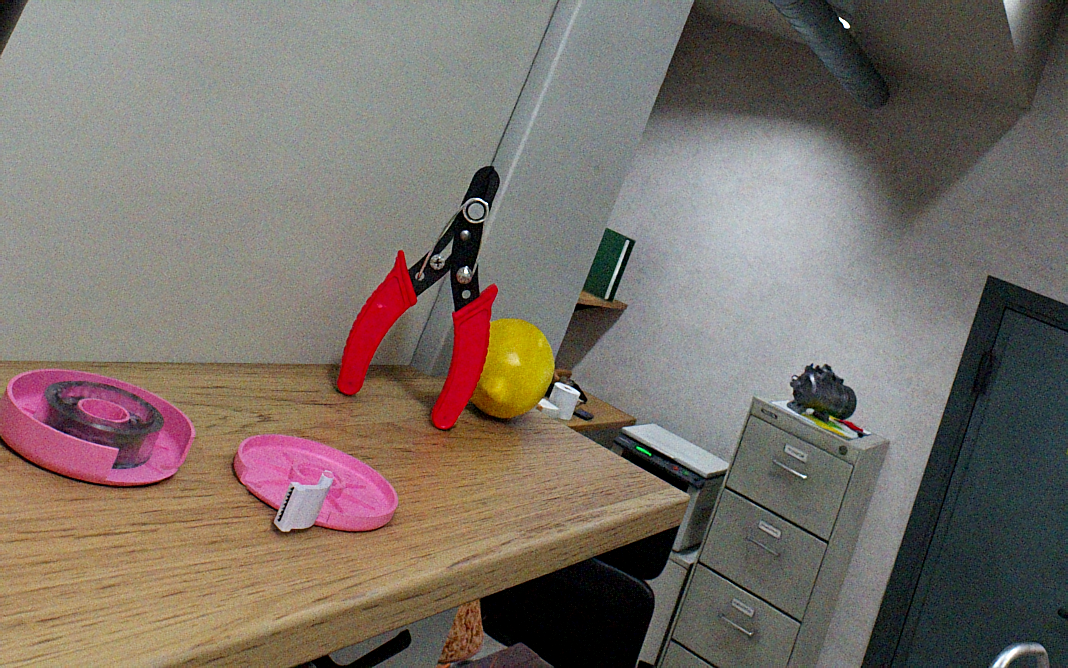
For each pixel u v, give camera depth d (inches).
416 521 17.73
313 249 23.54
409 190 26.03
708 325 196.92
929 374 178.33
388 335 26.86
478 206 23.76
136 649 11.29
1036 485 166.61
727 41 213.67
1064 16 187.48
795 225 195.96
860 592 172.37
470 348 23.58
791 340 189.69
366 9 22.98
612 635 116.27
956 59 169.55
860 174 193.87
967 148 187.34
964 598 165.89
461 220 23.88
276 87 21.30
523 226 29.74
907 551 171.14
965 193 185.08
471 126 27.62
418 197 26.42
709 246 201.67
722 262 199.60
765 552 157.39
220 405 19.43
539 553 19.11
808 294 190.99
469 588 17.08
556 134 29.98
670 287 202.36
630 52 32.61
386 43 23.85
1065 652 158.26
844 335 186.12
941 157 188.74
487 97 27.90
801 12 144.14
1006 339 175.17
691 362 196.07
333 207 23.75
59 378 16.53
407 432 22.22
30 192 17.22
